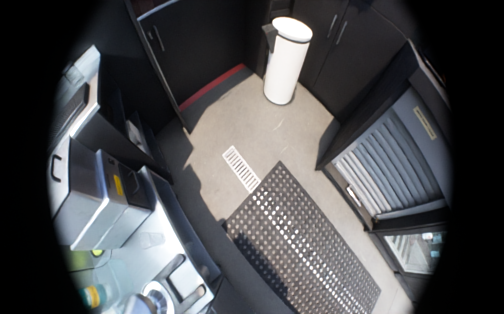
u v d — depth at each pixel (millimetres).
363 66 731
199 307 382
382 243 742
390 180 604
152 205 499
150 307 188
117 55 476
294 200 950
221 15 830
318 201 959
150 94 813
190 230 693
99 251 372
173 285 400
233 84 1309
